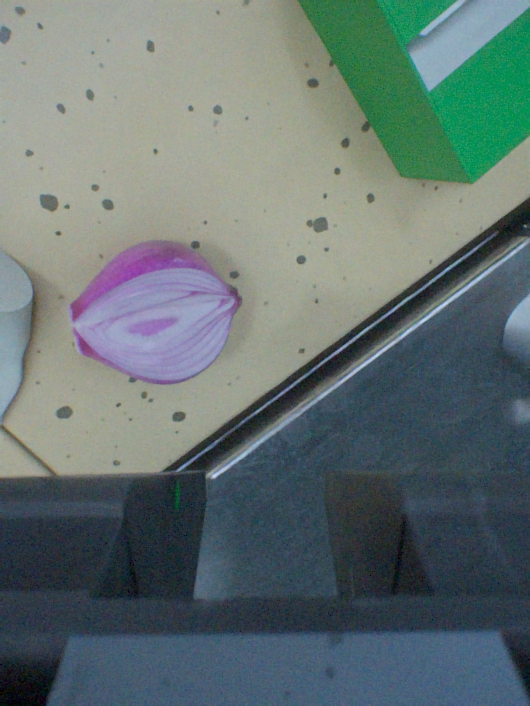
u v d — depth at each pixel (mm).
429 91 238
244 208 302
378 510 85
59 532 66
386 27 227
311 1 263
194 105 277
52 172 269
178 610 53
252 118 287
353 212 320
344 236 324
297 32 280
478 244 364
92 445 322
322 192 311
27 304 258
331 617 52
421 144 272
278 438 334
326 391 333
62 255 283
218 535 345
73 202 276
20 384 294
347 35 258
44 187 270
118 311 256
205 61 272
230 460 331
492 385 368
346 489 119
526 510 70
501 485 71
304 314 333
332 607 53
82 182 274
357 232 325
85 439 320
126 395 318
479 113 247
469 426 374
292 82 287
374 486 88
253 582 366
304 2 270
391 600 54
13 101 255
